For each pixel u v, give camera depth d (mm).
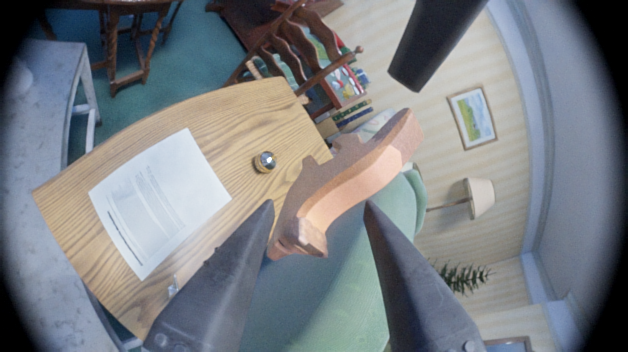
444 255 2153
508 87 832
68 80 157
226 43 1412
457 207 1757
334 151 1357
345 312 185
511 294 1058
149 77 830
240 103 525
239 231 84
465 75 1081
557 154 611
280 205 542
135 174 273
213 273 58
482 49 820
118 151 244
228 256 67
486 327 894
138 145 286
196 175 384
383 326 194
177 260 301
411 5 953
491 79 922
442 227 1983
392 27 1194
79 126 424
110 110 604
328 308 196
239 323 53
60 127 156
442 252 2149
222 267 61
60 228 107
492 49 750
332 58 717
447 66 1142
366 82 1441
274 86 658
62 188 123
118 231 217
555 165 667
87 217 163
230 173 452
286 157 610
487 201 1192
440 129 1496
